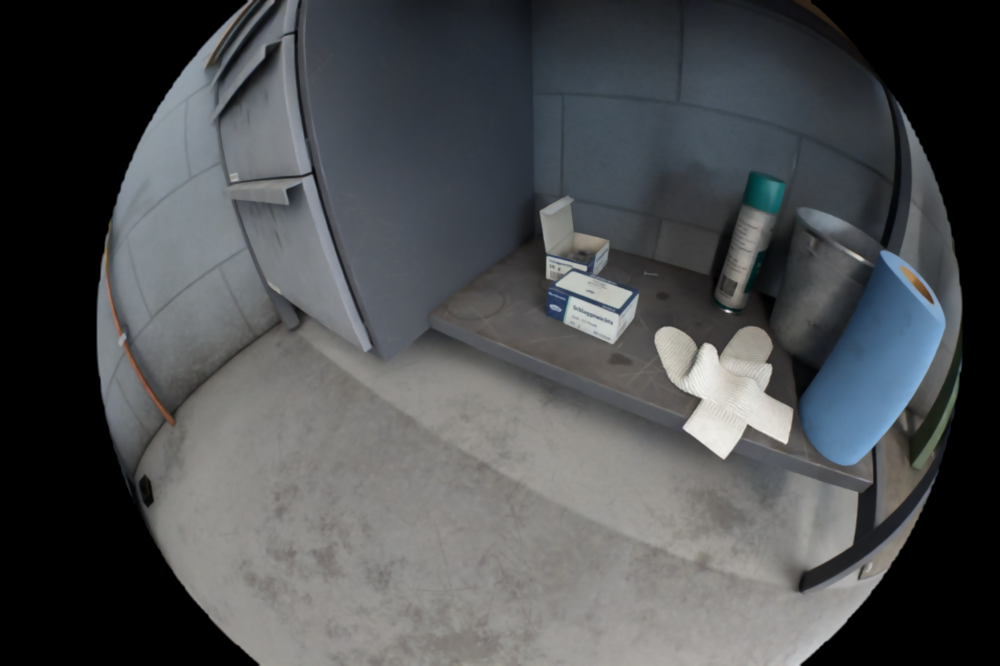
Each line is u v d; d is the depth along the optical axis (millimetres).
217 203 533
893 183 280
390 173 377
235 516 369
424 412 582
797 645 164
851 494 365
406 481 473
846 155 361
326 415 568
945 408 192
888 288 193
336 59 241
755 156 483
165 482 350
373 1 225
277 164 311
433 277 521
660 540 391
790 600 260
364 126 316
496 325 508
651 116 547
